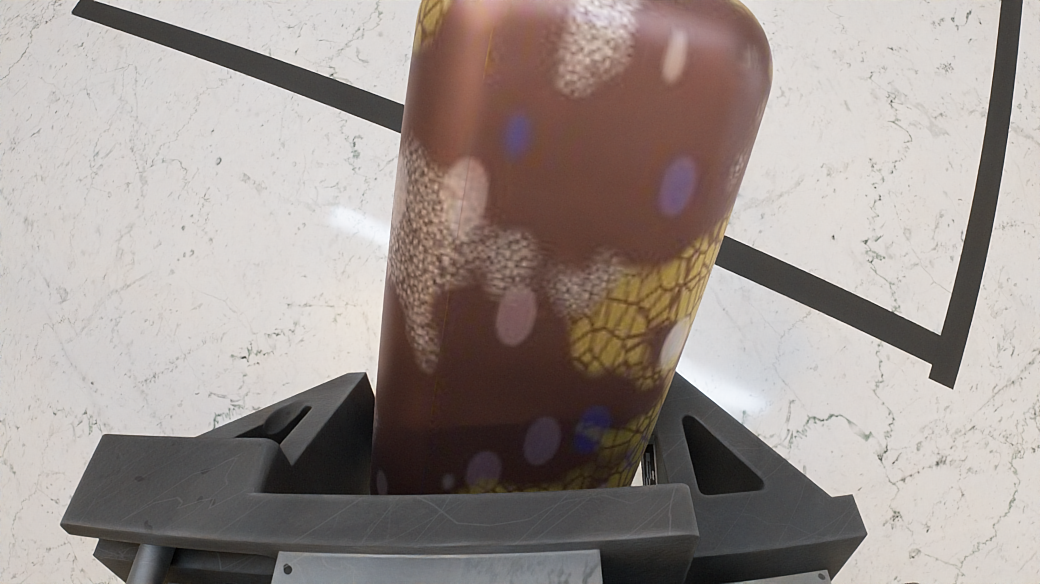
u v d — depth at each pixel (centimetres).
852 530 8.9
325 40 41.4
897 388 33.6
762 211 36.4
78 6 45.2
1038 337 33.3
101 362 37.8
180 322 37.9
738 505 9.5
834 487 32.8
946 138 36.5
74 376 37.8
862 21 38.7
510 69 7.2
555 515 6.9
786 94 37.9
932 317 34.2
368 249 37.8
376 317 36.9
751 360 34.7
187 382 37.0
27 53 44.8
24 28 45.6
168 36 43.0
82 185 40.9
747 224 36.3
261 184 39.4
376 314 36.9
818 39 38.6
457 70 7.2
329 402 10.9
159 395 37.0
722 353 34.9
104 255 39.5
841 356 34.3
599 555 6.7
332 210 38.6
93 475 7.4
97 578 34.6
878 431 33.2
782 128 37.4
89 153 41.5
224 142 40.4
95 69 43.3
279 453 8.0
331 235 38.2
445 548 6.7
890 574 31.3
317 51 41.3
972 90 37.1
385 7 41.6
